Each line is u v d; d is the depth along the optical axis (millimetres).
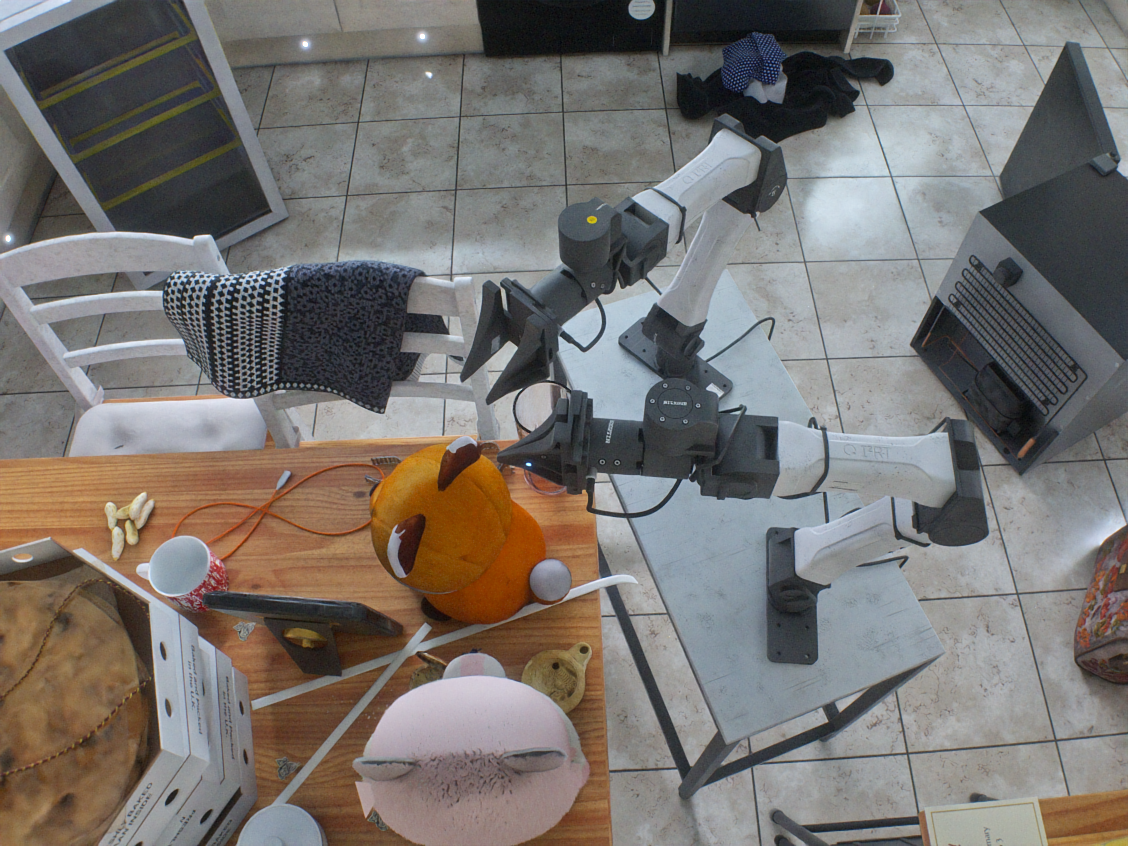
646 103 2746
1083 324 1665
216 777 940
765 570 1249
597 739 1067
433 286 1299
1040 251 1747
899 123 2689
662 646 1868
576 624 1142
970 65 2840
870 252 2417
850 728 1770
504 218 2502
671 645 1869
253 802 1028
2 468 1274
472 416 2168
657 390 821
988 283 1868
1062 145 2116
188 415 1603
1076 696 1786
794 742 1634
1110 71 2834
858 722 1776
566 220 932
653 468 873
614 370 1427
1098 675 1799
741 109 2612
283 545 1204
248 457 1276
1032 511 2008
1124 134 2669
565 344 1455
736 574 1247
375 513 994
